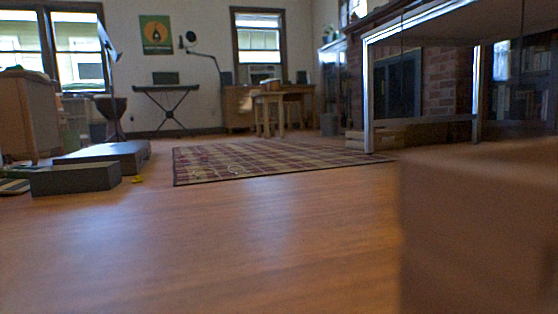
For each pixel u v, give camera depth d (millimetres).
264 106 3688
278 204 1033
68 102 4802
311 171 1576
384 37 1727
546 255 172
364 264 604
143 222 921
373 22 3193
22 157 2803
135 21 4959
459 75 2385
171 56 5178
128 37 4958
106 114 3452
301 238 744
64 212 1069
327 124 3620
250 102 5042
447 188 227
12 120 2059
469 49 2385
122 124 5086
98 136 4659
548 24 1733
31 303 530
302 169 1613
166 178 1590
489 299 203
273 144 3013
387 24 1675
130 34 4961
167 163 2130
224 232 809
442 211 234
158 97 5196
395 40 1942
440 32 1860
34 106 2181
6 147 2068
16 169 1623
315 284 543
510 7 1439
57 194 1338
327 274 574
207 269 616
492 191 194
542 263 172
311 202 1036
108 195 1285
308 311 470
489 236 199
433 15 1386
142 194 1272
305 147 2614
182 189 1324
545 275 174
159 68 5146
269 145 2937
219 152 2575
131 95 5073
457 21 1633
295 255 657
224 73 5179
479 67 2146
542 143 319
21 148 2093
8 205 1205
